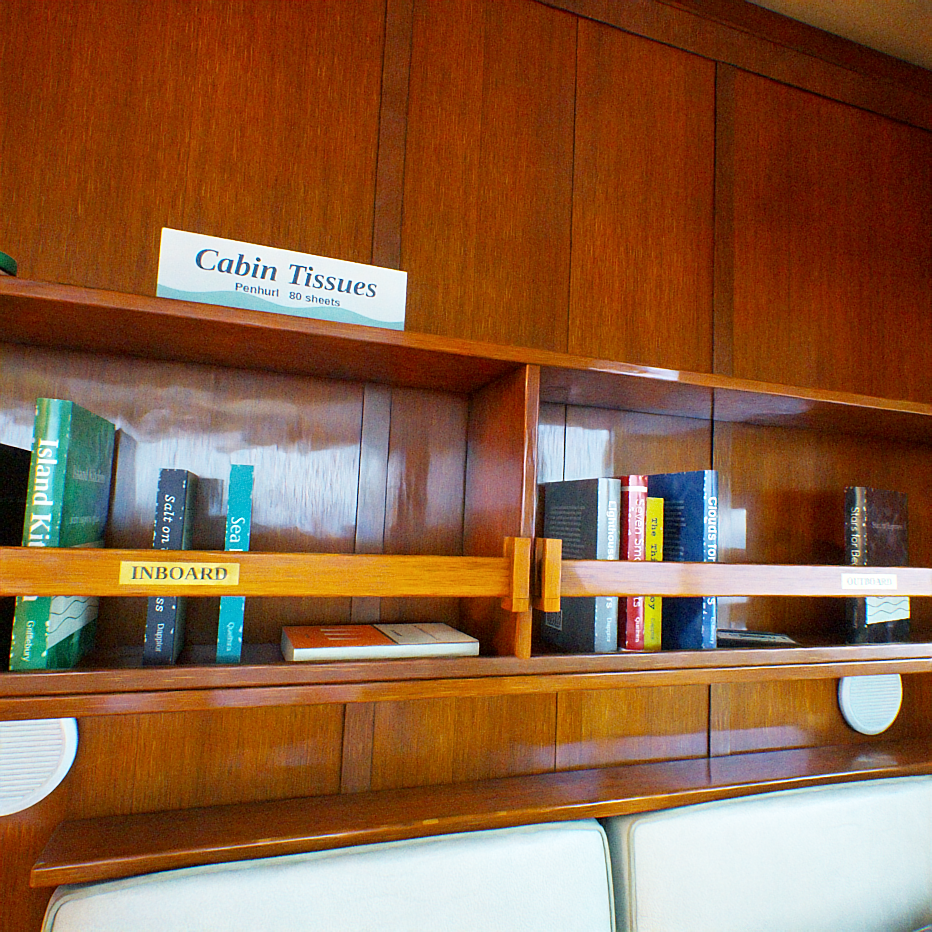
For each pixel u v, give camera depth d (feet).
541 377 2.219
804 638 2.841
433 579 1.823
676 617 2.384
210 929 1.774
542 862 2.133
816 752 2.927
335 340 1.855
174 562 1.605
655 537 2.340
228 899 1.804
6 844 1.965
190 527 2.070
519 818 2.216
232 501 1.854
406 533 2.445
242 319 1.747
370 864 1.945
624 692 2.706
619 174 2.883
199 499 2.214
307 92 2.440
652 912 2.269
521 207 2.707
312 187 2.420
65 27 2.180
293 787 2.248
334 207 2.443
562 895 2.135
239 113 2.351
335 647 1.873
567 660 1.995
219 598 2.213
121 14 2.241
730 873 2.330
